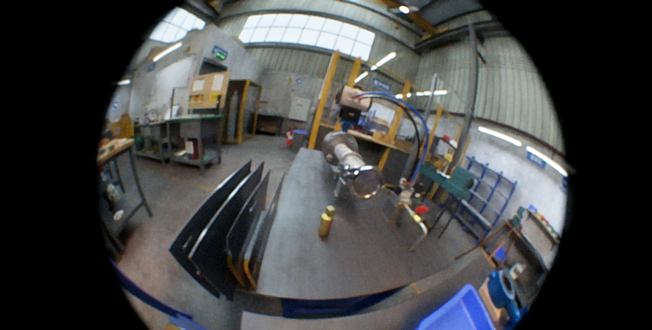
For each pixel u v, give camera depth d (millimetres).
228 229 422
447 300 109
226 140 2771
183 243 204
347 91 468
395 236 344
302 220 319
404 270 237
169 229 535
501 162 1321
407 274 226
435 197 2803
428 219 1503
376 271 229
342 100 489
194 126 1042
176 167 1225
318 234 292
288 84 4131
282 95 4319
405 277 219
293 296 153
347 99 485
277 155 2828
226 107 2519
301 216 331
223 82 1210
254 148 2893
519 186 806
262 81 3864
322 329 83
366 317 102
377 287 194
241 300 471
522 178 726
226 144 2699
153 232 378
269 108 4484
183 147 1483
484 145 1797
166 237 462
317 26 2879
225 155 2133
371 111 5047
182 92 1014
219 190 433
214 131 1467
